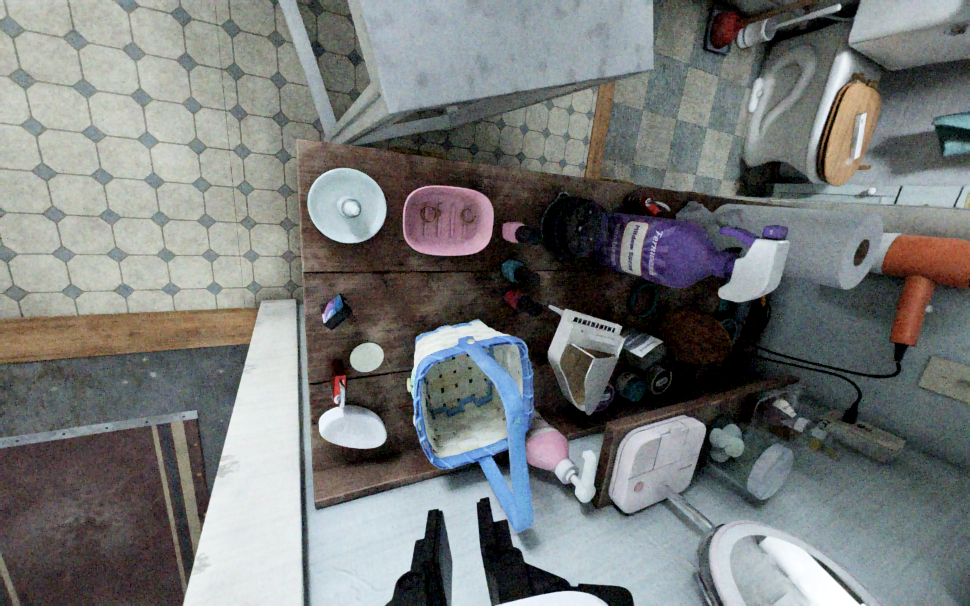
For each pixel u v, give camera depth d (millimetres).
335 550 433
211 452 1258
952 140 1606
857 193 1831
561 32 467
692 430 523
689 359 705
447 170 486
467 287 551
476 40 425
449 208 498
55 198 918
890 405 791
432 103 424
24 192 892
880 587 453
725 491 587
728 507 555
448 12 404
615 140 1626
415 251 499
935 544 525
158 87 941
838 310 860
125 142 944
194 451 1229
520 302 548
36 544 1109
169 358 1124
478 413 581
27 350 974
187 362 1148
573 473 503
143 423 1139
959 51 1467
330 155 421
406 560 429
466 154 1347
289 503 465
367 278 481
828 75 1614
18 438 1019
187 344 1131
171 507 1249
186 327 1117
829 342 878
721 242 728
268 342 899
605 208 625
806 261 610
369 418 514
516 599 130
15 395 993
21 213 900
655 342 669
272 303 1168
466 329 512
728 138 1946
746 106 1936
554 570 435
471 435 546
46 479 1074
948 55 1506
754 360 1026
